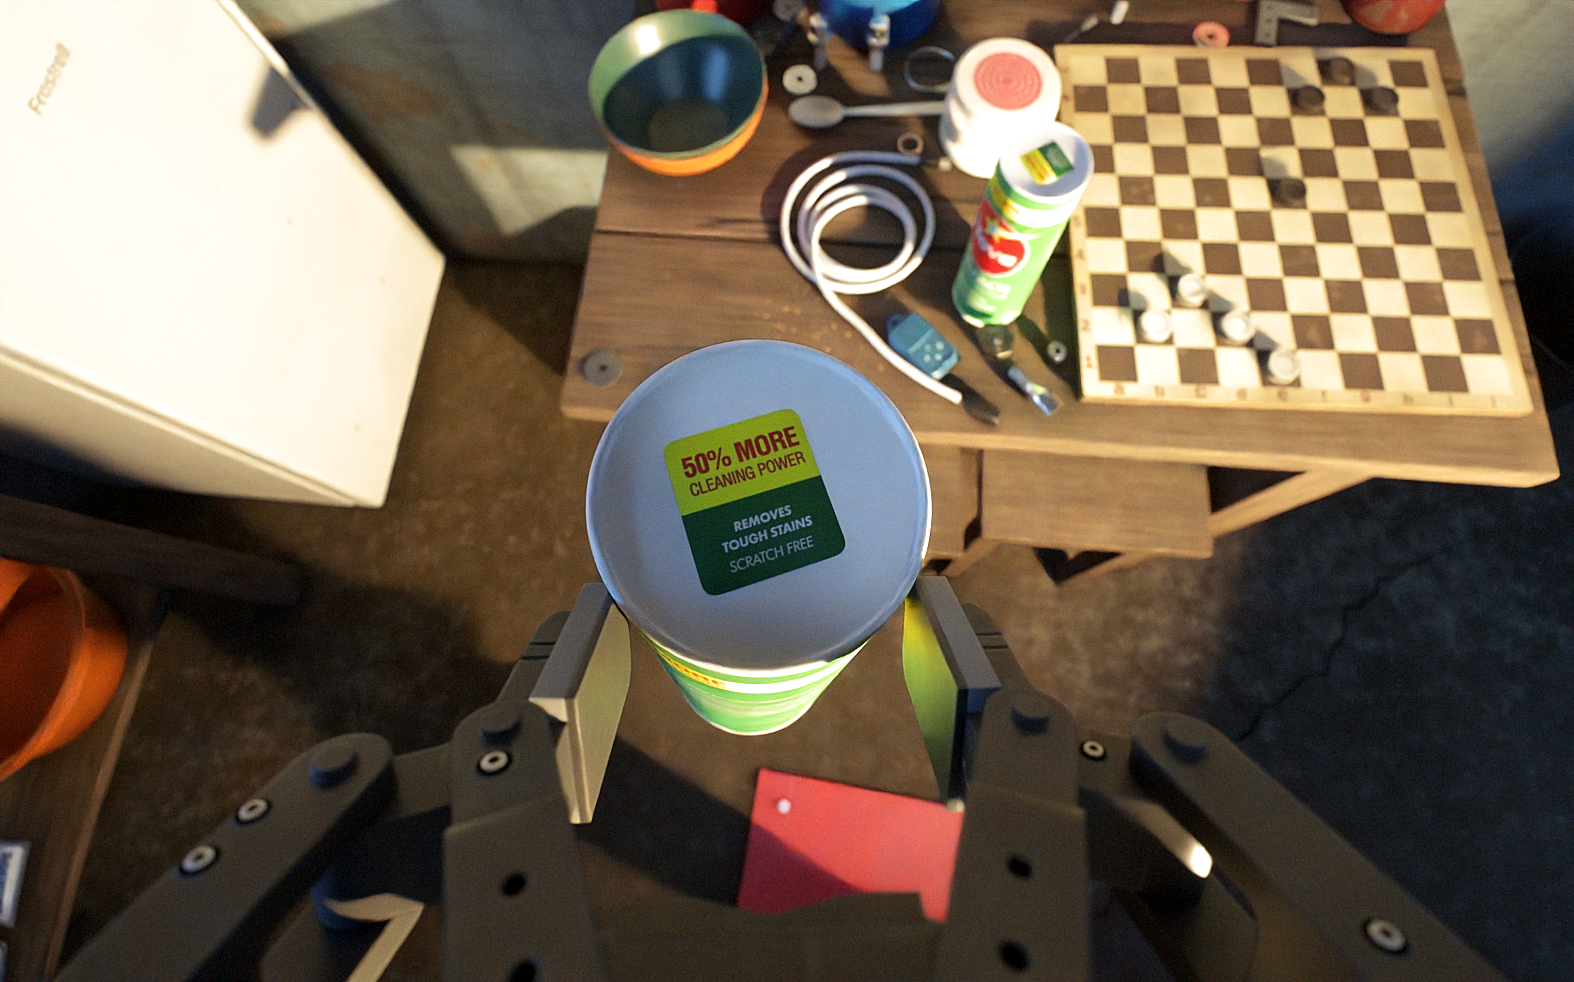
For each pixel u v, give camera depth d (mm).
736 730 273
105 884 1222
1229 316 627
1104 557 1090
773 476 137
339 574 1370
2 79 698
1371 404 607
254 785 1261
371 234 1274
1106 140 697
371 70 1088
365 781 83
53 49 744
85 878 1226
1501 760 1196
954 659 107
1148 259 656
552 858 67
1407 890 1145
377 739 89
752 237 696
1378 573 1295
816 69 752
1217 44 740
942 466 931
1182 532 893
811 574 130
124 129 828
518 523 1386
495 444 1437
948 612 120
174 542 1087
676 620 126
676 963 63
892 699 1264
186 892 69
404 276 1380
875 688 1271
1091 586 1309
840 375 147
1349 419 617
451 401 1469
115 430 1003
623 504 133
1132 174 684
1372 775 1197
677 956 64
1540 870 1144
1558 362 1048
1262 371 620
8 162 711
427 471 1425
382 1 971
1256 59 719
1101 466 922
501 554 1369
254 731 1289
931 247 685
